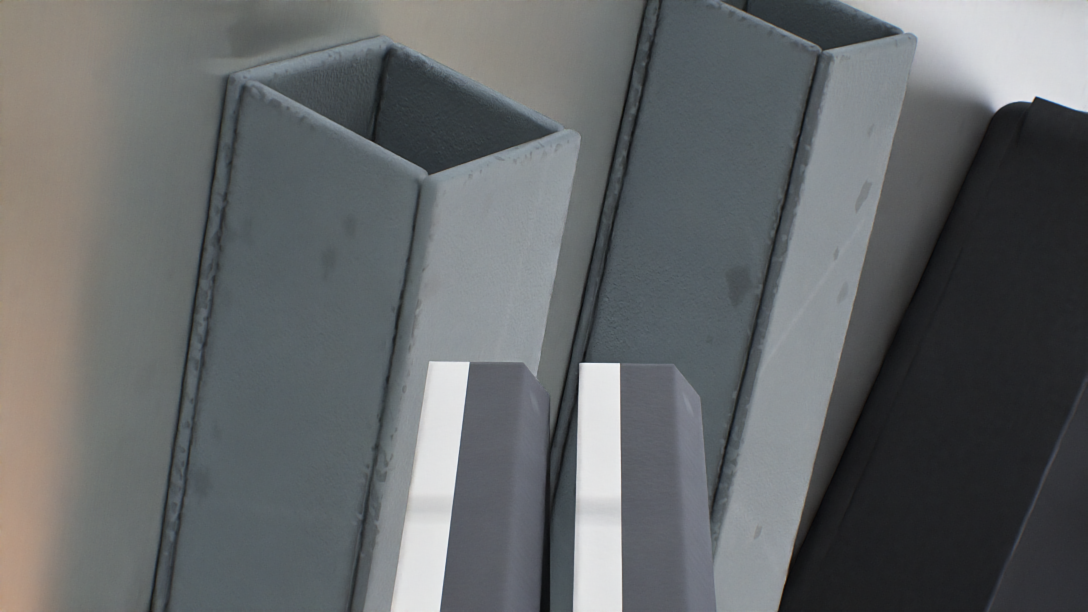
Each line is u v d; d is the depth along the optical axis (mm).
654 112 491
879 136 501
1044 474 618
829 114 477
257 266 387
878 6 586
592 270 503
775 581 529
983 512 622
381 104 415
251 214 385
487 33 444
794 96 475
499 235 386
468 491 171
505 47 451
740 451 492
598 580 160
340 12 404
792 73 475
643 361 500
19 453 370
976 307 647
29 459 373
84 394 379
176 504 404
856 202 502
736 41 480
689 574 161
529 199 390
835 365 520
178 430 401
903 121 621
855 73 482
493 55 448
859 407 657
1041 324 635
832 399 639
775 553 524
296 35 396
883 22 505
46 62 349
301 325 384
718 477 495
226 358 393
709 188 487
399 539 389
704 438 495
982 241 654
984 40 651
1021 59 679
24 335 363
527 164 386
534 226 394
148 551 406
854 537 640
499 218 384
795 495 523
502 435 179
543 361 500
